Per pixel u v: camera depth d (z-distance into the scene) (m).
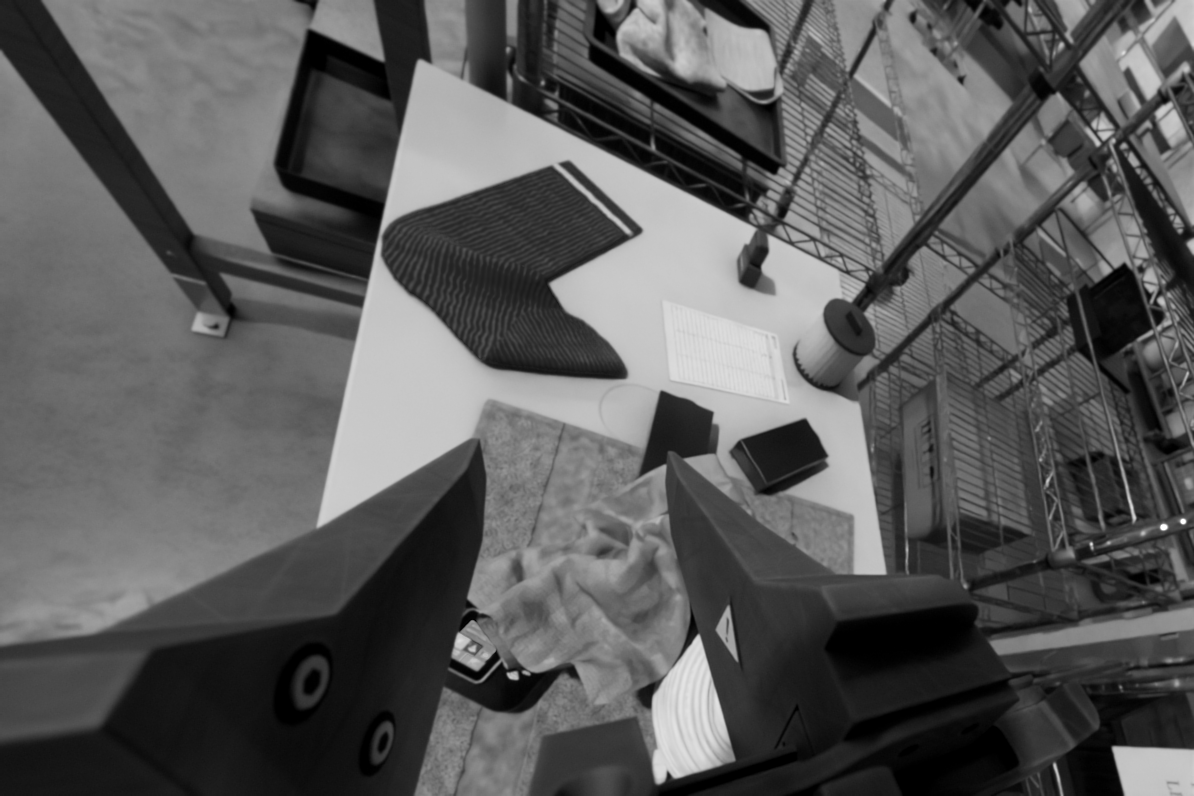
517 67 0.530
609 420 0.432
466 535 0.086
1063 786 0.778
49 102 0.527
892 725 0.057
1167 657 0.979
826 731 0.060
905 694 0.059
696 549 0.100
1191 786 0.583
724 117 0.732
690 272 0.546
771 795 0.052
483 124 0.449
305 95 0.780
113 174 0.600
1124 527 0.669
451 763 0.296
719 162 1.031
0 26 0.468
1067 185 0.912
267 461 0.795
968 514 1.109
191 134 0.866
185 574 0.706
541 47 0.518
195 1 0.932
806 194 2.008
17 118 0.744
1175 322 0.664
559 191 0.471
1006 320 2.888
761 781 0.053
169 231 0.675
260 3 1.000
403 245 0.369
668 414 0.443
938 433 1.216
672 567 0.348
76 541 0.657
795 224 1.894
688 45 0.710
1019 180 1.543
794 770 0.055
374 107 0.840
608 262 0.484
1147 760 0.626
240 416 0.792
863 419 1.768
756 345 0.571
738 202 1.137
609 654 0.333
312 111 0.780
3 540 0.623
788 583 0.068
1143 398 4.240
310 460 0.827
